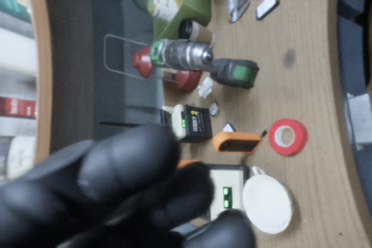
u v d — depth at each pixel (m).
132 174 0.069
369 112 0.391
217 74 0.509
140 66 0.620
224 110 0.592
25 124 0.562
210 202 0.090
